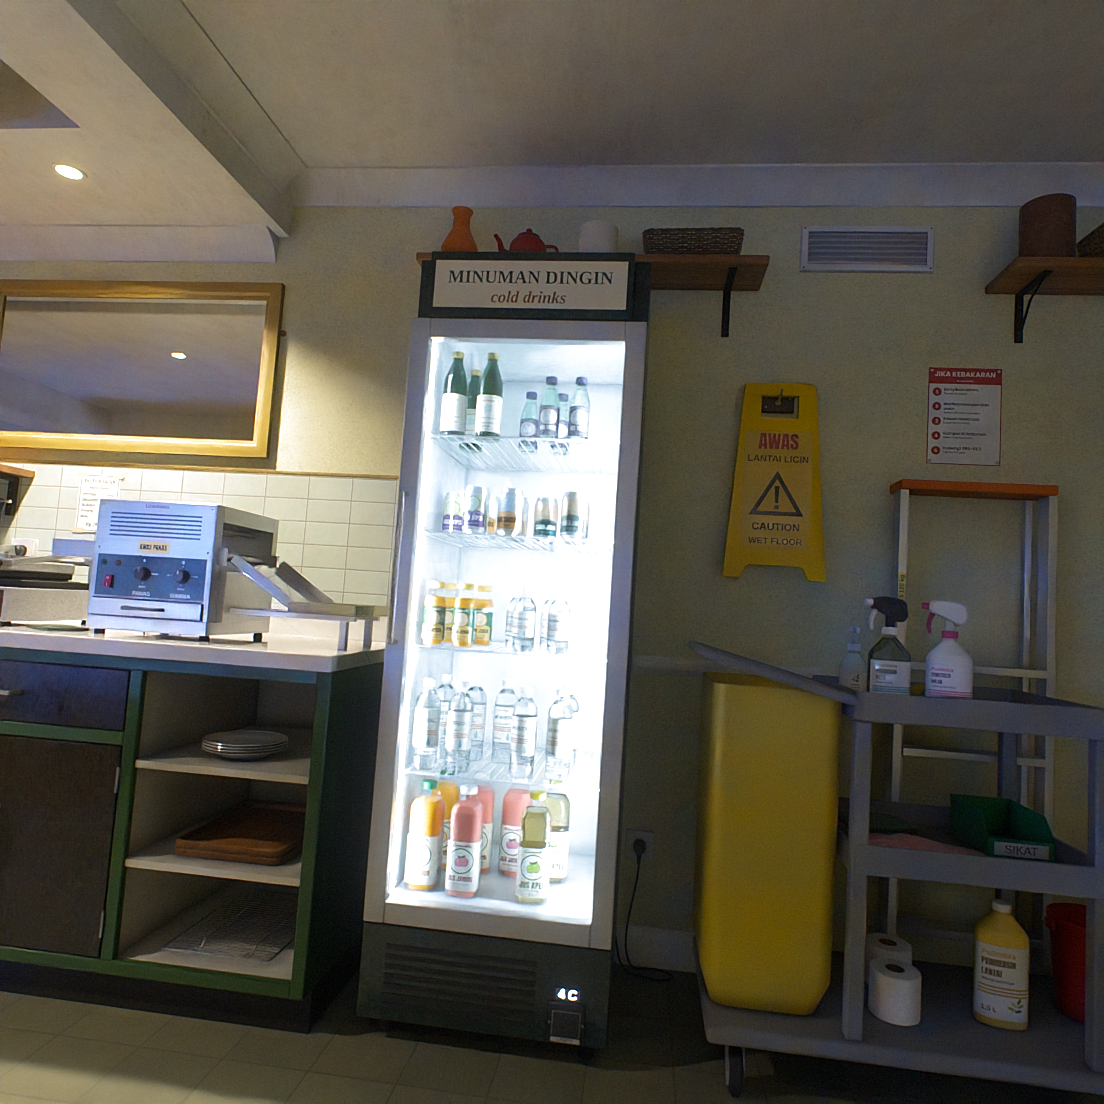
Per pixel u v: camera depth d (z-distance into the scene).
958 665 1.716
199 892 2.183
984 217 2.327
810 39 1.824
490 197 2.504
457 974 1.756
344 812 1.944
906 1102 1.685
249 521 2.148
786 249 2.391
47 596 2.165
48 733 1.884
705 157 2.321
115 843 1.839
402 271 2.536
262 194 2.404
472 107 2.156
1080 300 2.273
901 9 1.718
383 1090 1.611
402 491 1.814
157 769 1.851
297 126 2.298
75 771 1.866
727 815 1.735
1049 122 2.063
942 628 2.242
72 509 2.603
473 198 2.512
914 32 1.782
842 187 2.356
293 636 2.408
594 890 1.726
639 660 2.323
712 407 2.377
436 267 1.896
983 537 2.250
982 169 2.269
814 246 2.380
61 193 2.396
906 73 1.915
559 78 2.015
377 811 1.800
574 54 1.924
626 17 1.793
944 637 1.746
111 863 1.836
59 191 2.384
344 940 1.993
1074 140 2.130
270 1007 1.811
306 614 2.007
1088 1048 1.588
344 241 2.570
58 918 1.840
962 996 1.857
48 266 2.696
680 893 2.267
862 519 2.295
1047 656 2.096
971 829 1.877
